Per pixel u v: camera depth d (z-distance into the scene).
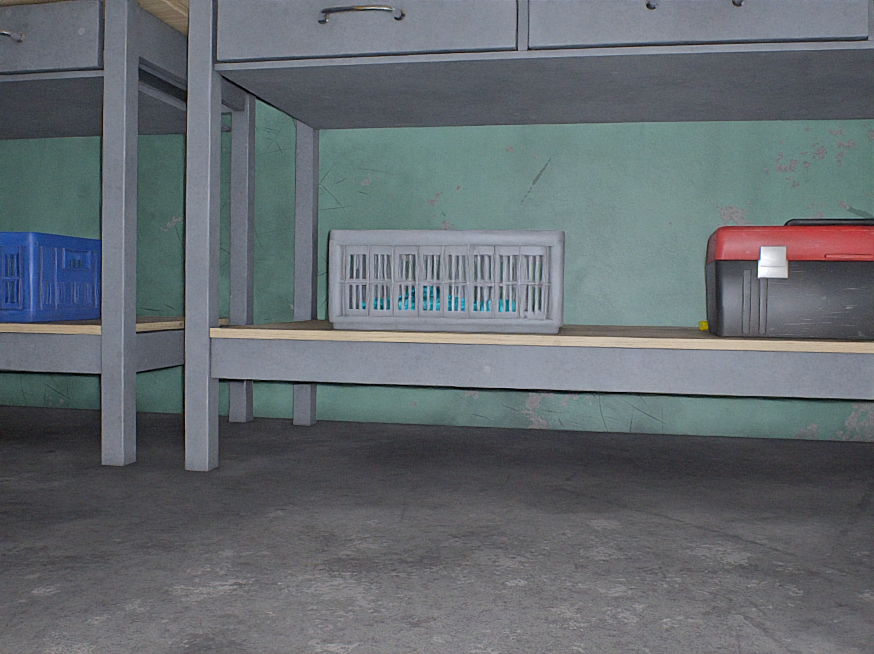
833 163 1.826
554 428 1.952
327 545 1.029
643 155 1.901
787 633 0.768
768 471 1.502
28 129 1.967
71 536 1.043
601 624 0.789
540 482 1.397
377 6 1.321
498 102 1.649
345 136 2.028
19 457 1.529
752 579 0.919
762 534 1.097
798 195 1.841
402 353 1.382
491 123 1.853
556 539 1.068
